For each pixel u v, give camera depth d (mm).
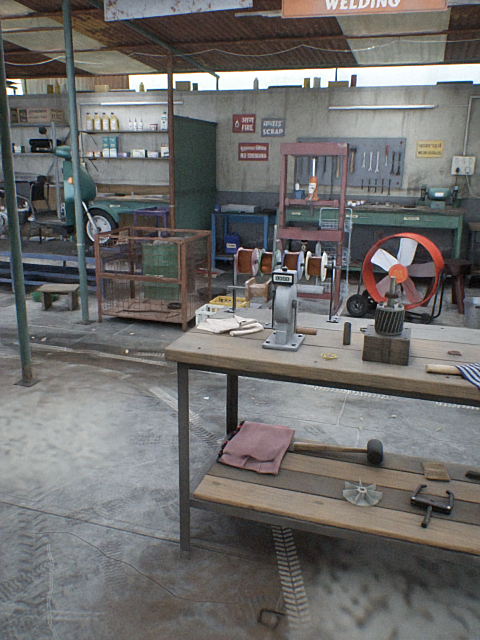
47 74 7808
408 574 1917
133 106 7548
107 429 2910
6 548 2016
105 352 4062
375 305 5269
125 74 7400
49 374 3636
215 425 2971
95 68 7313
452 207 6414
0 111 3047
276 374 1663
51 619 1709
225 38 5658
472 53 5943
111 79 8479
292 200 5154
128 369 3741
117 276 4636
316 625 1701
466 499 1895
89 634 1658
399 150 6658
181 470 1886
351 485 1925
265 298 1758
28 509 2246
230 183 7406
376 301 5003
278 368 1653
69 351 4072
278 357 1691
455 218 6068
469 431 2945
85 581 1865
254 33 5485
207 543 2062
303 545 2053
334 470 2061
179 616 1727
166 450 2709
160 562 1957
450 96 6371
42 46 6209
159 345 4231
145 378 3592
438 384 1521
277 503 1858
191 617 1724
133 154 7538
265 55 6278
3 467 2541
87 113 7661
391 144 6668
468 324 4816
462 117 6387
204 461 2616
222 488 1938
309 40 5464
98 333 4509
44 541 2056
